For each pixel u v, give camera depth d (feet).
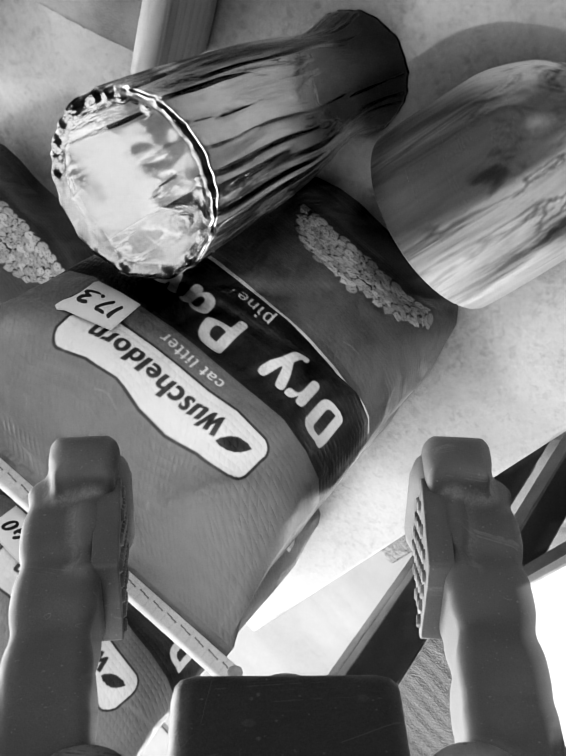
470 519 0.764
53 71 2.235
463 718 0.623
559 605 2.208
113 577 0.715
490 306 1.965
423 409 2.148
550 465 2.942
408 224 1.598
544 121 1.491
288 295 1.692
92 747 0.578
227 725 0.457
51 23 2.181
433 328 1.855
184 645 1.412
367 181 1.976
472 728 0.609
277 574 2.230
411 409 2.163
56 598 0.687
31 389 1.482
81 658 0.645
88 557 0.717
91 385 1.464
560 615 2.218
